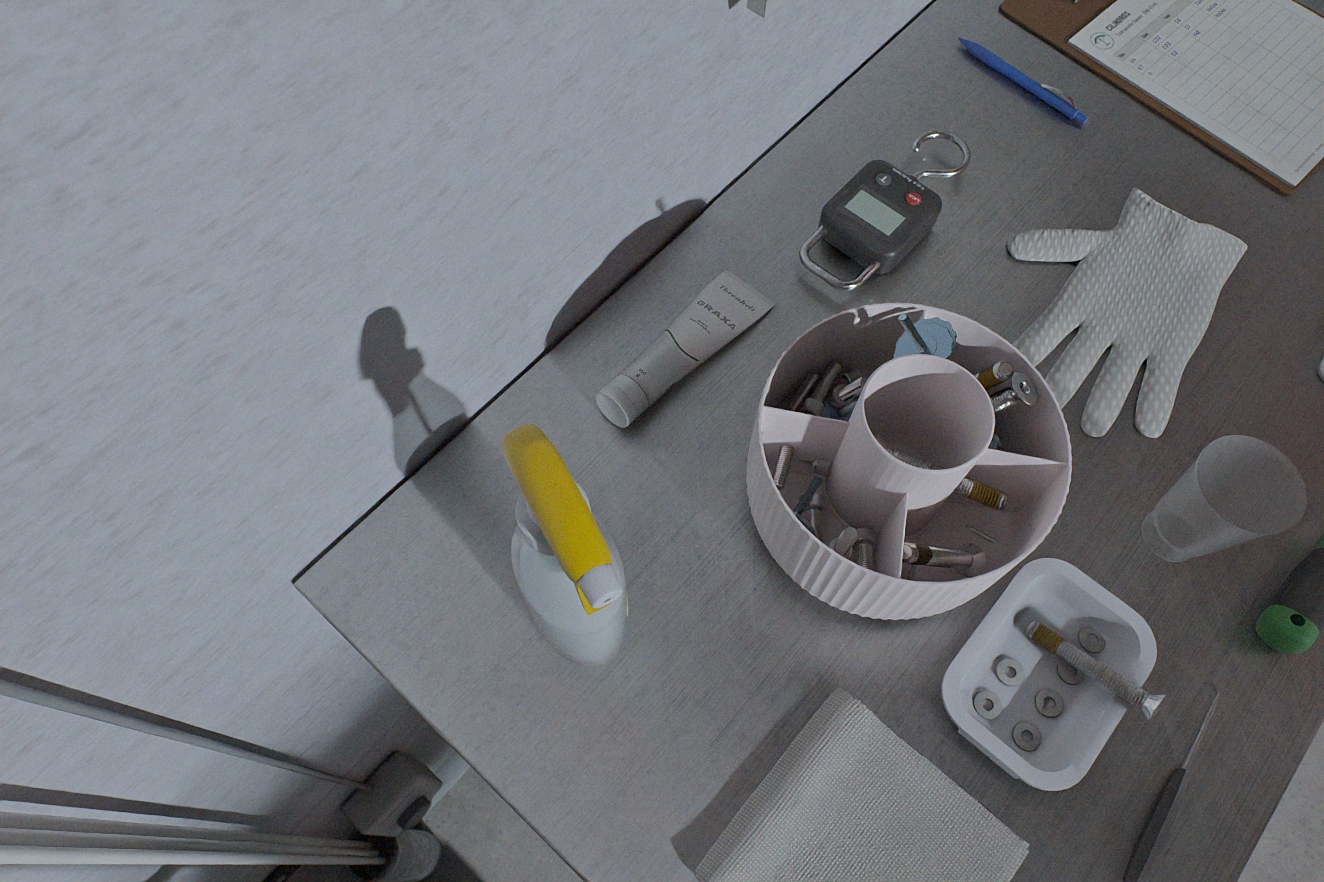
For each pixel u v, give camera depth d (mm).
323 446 553
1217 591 629
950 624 615
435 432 651
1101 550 640
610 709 586
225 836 750
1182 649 611
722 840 547
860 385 586
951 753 579
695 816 560
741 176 792
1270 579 633
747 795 566
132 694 560
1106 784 573
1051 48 855
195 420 451
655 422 677
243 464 503
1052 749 575
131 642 525
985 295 732
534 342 684
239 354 446
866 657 604
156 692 580
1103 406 678
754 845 541
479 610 613
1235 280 743
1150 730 587
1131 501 657
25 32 283
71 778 565
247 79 354
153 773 643
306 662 724
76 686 511
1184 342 707
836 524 608
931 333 563
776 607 618
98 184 333
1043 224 764
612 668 598
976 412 537
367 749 976
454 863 1357
